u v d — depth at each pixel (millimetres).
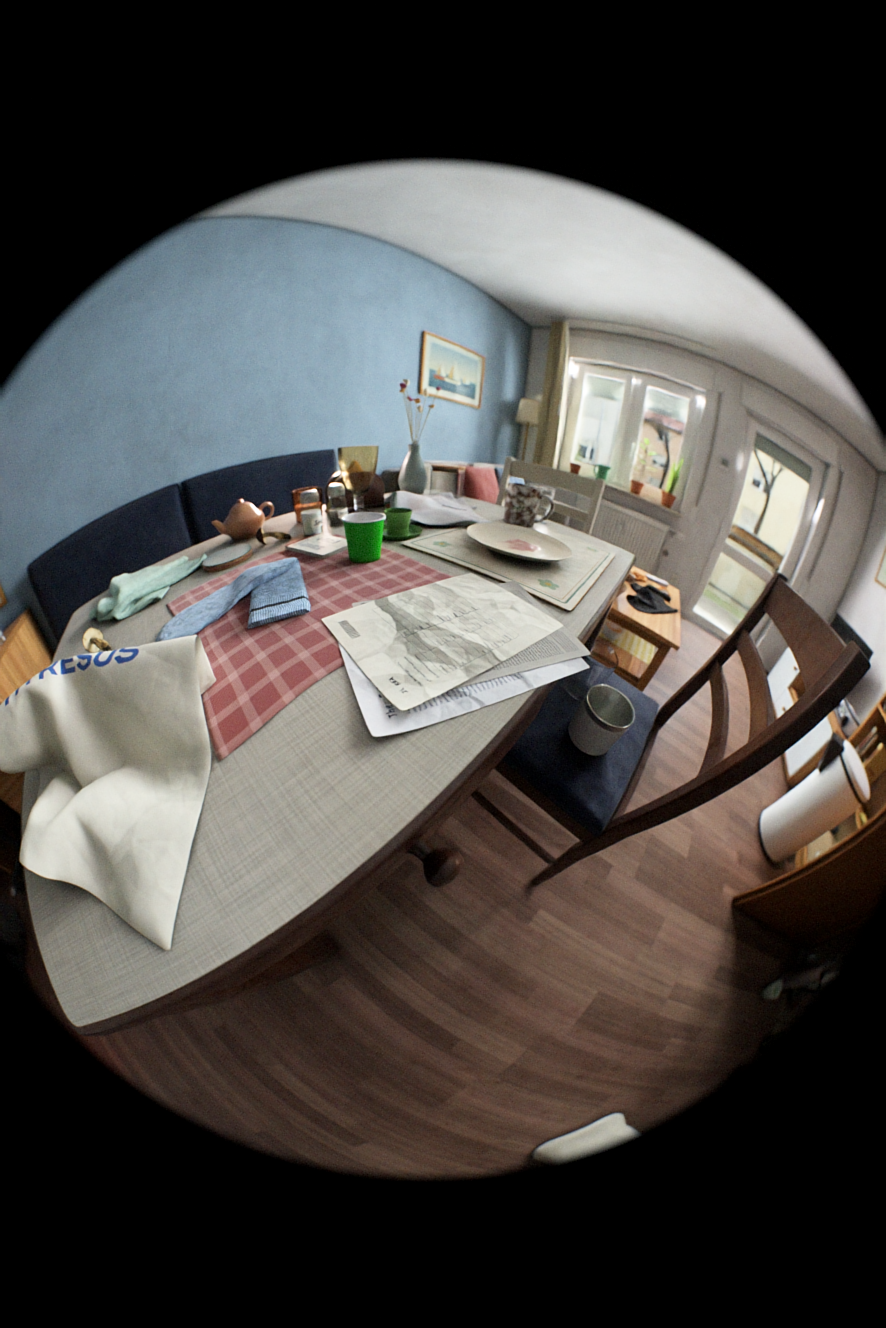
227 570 377
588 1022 299
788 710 136
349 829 138
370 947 524
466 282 761
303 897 107
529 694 219
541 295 770
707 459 1183
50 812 62
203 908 88
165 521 757
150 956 52
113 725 126
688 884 566
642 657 1250
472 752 180
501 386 1690
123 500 610
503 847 759
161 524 749
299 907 103
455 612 295
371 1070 220
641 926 505
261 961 84
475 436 1887
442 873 167
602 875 663
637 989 340
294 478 1098
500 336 1291
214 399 649
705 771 240
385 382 1142
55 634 506
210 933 79
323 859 124
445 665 236
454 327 1060
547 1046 263
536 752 492
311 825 137
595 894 620
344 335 784
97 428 319
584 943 508
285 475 1059
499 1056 260
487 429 1922
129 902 66
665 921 492
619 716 481
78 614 298
